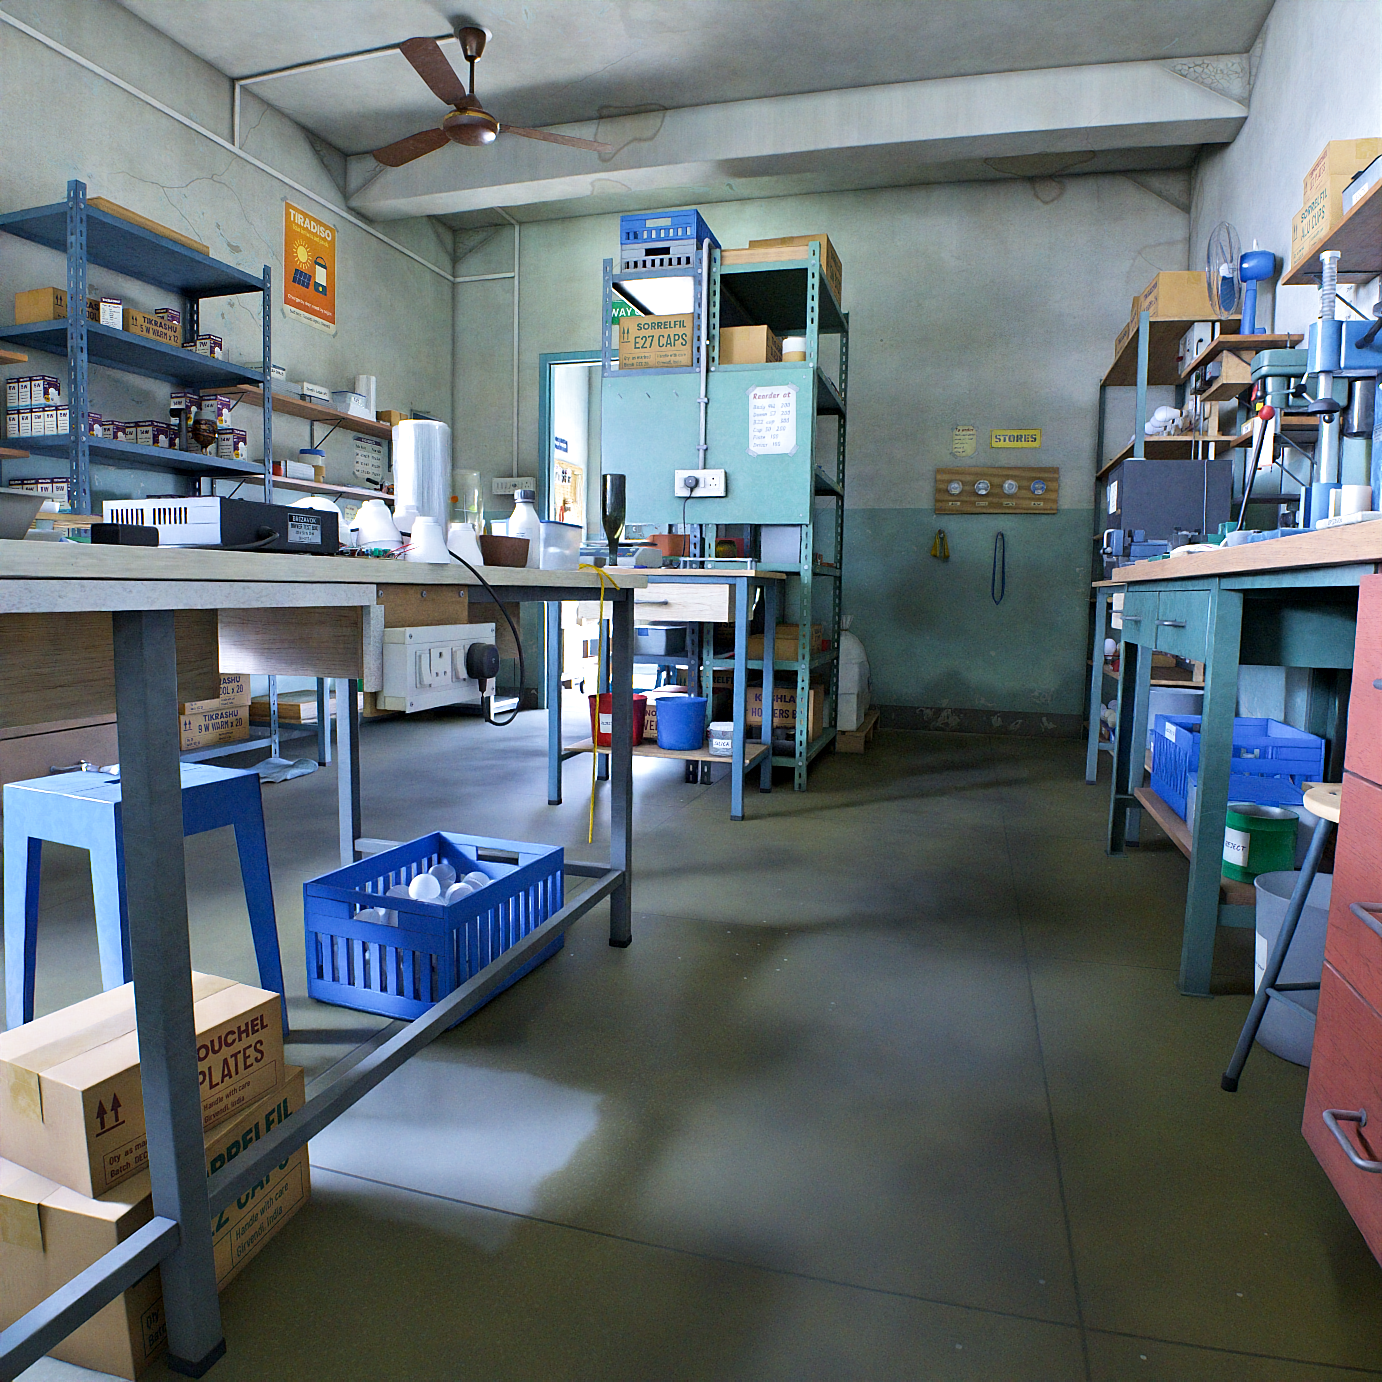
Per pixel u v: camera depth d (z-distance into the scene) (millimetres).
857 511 5117
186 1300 813
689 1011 1640
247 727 3724
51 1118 830
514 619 1913
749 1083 1397
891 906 2214
